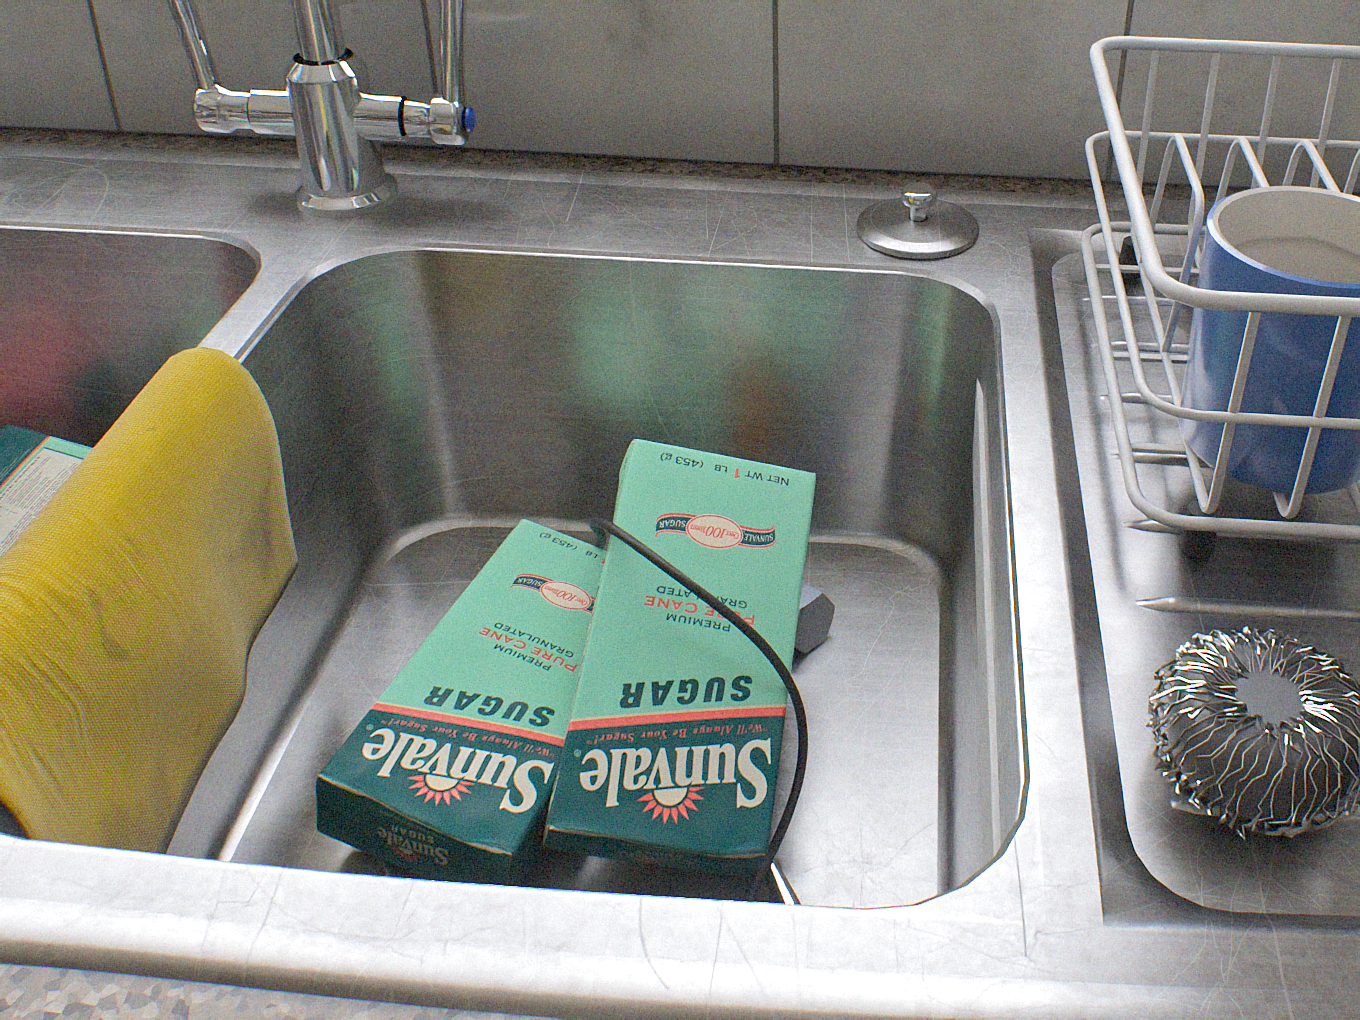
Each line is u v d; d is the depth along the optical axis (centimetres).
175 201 74.4
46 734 45.7
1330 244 54.9
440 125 71.9
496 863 55.3
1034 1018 35.7
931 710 67.5
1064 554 52.0
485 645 63.1
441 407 75.4
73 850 38.7
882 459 76.2
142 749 51.2
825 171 81.7
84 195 74.6
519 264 71.6
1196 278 72.7
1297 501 50.4
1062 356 65.4
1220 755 41.0
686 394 74.8
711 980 36.3
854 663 70.0
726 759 57.1
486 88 80.0
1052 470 56.5
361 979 35.8
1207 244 51.2
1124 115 79.4
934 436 74.4
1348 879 40.7
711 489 63.0
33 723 45.1
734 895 58.2
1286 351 49.3
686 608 59.8
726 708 58.1
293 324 66.7
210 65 71.9
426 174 78.5
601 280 71.9
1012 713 46.4
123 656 50.1
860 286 71.6
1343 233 54.5
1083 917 38.6
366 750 57.5
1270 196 54.3
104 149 79.4
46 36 79.2
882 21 77.1
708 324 72.8
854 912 38.5
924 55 78.0
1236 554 53.4
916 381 73.7
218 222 72.5
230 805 59.7
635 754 56.3
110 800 48.8
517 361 74.2
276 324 65.0
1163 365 65.1
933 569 76.2
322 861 58.5
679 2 77.0
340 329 70.7
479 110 80.7
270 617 63.9
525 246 71.6
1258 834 42.1
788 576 62.0
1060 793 42.4
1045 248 74.0
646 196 77.2
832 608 71.1
